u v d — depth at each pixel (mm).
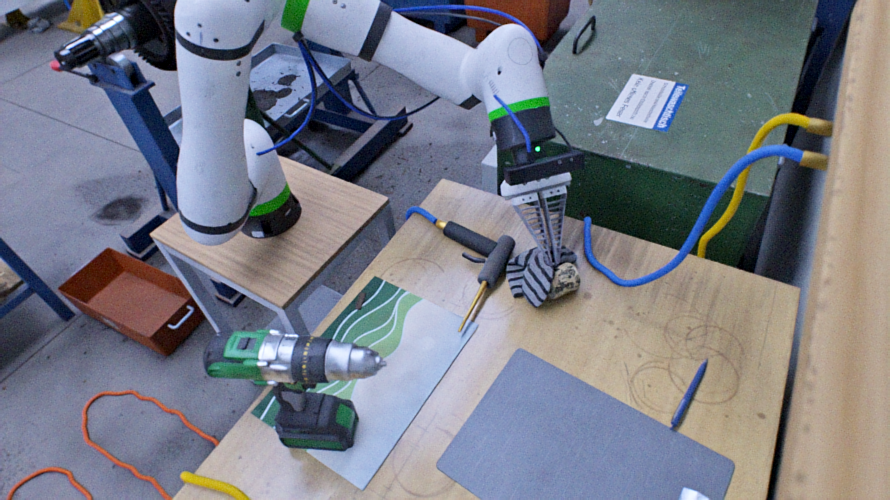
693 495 689
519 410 793
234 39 758
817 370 218
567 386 813
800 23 1394
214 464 777
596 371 830
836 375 216
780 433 885
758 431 747
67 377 1913
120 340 2007
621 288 935
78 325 2073
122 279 2217
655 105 1194
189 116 851
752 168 1027
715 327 866
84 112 3185
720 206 1041
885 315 233
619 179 1118
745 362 820
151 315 2073
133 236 2221
